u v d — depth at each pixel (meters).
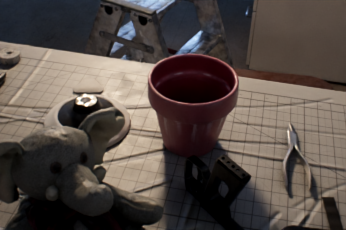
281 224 0.696
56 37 2.929
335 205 0.728
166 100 0.719
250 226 0.689
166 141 0.797
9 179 0.535
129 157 0.791
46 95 0.913
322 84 1.400
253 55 2.686
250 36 2.632
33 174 0.519
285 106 0.933
